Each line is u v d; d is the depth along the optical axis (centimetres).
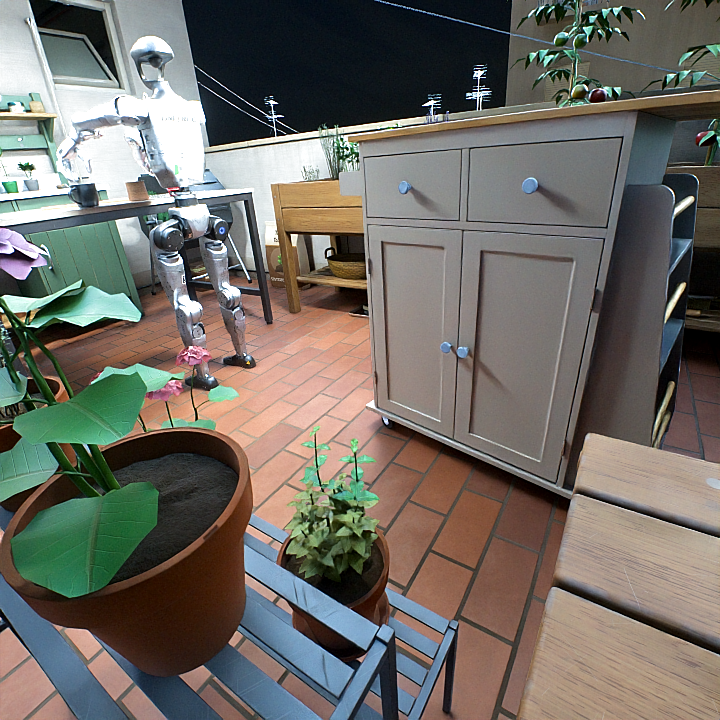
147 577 21.5
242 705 70.2
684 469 34.5
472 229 92.0
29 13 237.2
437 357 114.0
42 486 28.8
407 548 98.1
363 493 48.7
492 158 83.0
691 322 156.7
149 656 26.9
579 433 95.0
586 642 22.8
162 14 302.9
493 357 101.3
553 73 172.3
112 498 22.8
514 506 107.5
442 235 97.9
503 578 89.1
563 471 98.9
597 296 79.0
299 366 193.8
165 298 322.8
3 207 206.7
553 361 90.8
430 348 114.5
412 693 70.4
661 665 21.3
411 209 101.1
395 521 105.9
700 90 161.0
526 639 77.1
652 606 24.3
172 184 146.1
